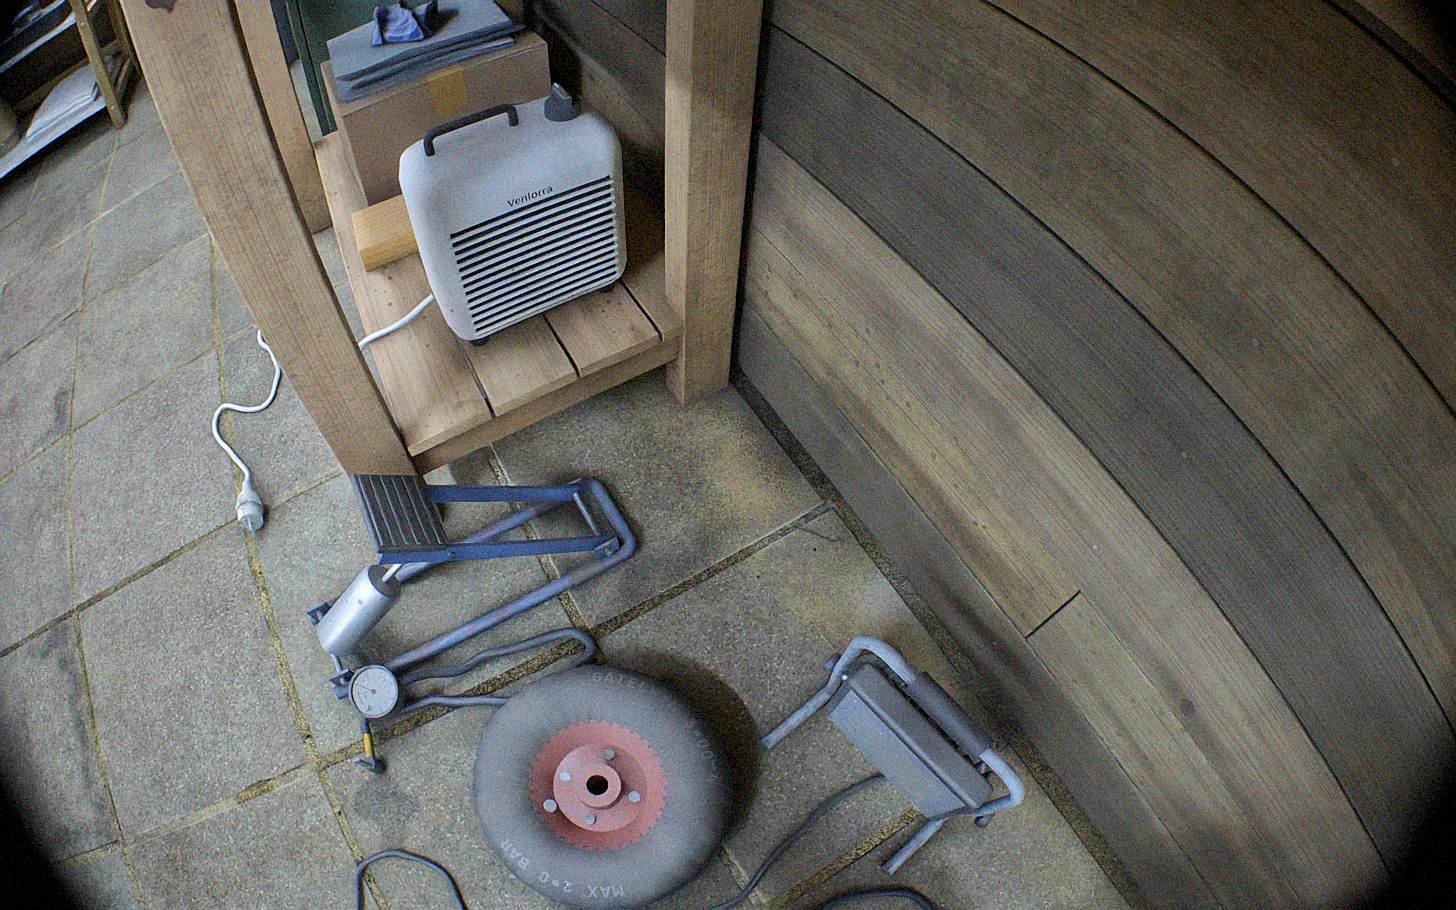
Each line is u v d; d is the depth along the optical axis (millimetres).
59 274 1082
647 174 957
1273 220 284
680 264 762
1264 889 402
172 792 588
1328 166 240
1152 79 312
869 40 492
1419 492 244
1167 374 392
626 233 911
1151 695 497
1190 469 400
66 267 1094
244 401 920
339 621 672
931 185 513
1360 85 203
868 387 712
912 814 672
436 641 735
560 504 851
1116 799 580
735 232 757
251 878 552
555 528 847
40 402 887
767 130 666
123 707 634
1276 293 300
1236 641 398
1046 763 704
